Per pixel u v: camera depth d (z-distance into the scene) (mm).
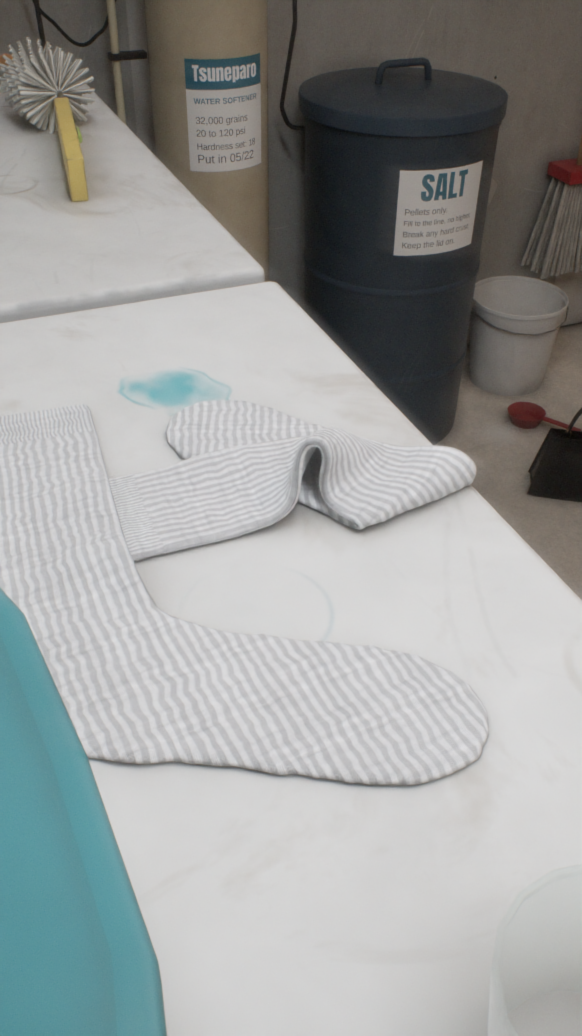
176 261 779
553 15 2306
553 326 2461
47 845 178
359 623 439
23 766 192
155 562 472
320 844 346
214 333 675
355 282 2080
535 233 2619
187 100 1748
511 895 330
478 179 1985
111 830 178
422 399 2259
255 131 1821
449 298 2121
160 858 340
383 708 392
